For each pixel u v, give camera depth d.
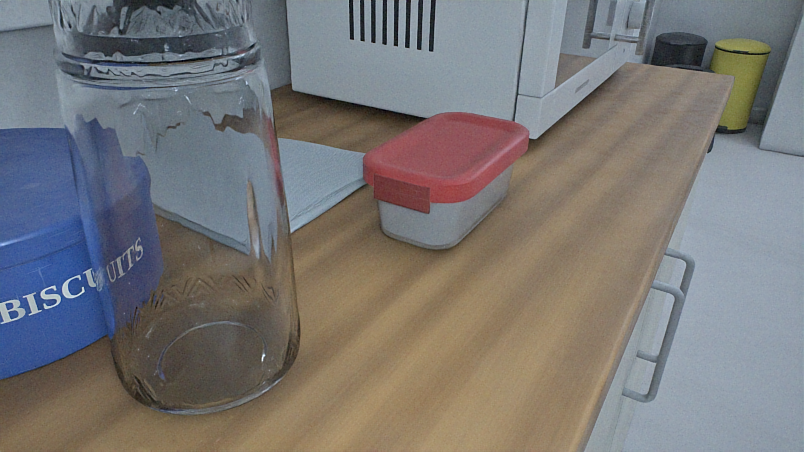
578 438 0.322
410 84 0.735
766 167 3.061
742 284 2.105
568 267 0.470
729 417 1.556
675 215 0.559
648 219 0.546
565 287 0.446
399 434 0.319
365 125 0.755
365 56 0.752
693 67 3.213
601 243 0.505
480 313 0.415
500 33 0.653
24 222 0.333
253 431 0.319
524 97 0.668
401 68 0.732
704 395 1.623
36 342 0.349
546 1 0.615
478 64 0.680
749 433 1.511
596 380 0.359
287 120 0.765
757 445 1.478
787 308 1.986
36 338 0.348
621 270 0.469
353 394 0.344
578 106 0.847
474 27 0.665
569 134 0.743
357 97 0.783
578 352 0.381
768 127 3.223
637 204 0.573
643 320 0.735
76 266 0.352
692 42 3.420
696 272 2.167
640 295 0.442
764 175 2.969
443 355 0.376
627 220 0.543
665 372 1.698
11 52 0.572
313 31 0.777
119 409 0.331
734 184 2.865
